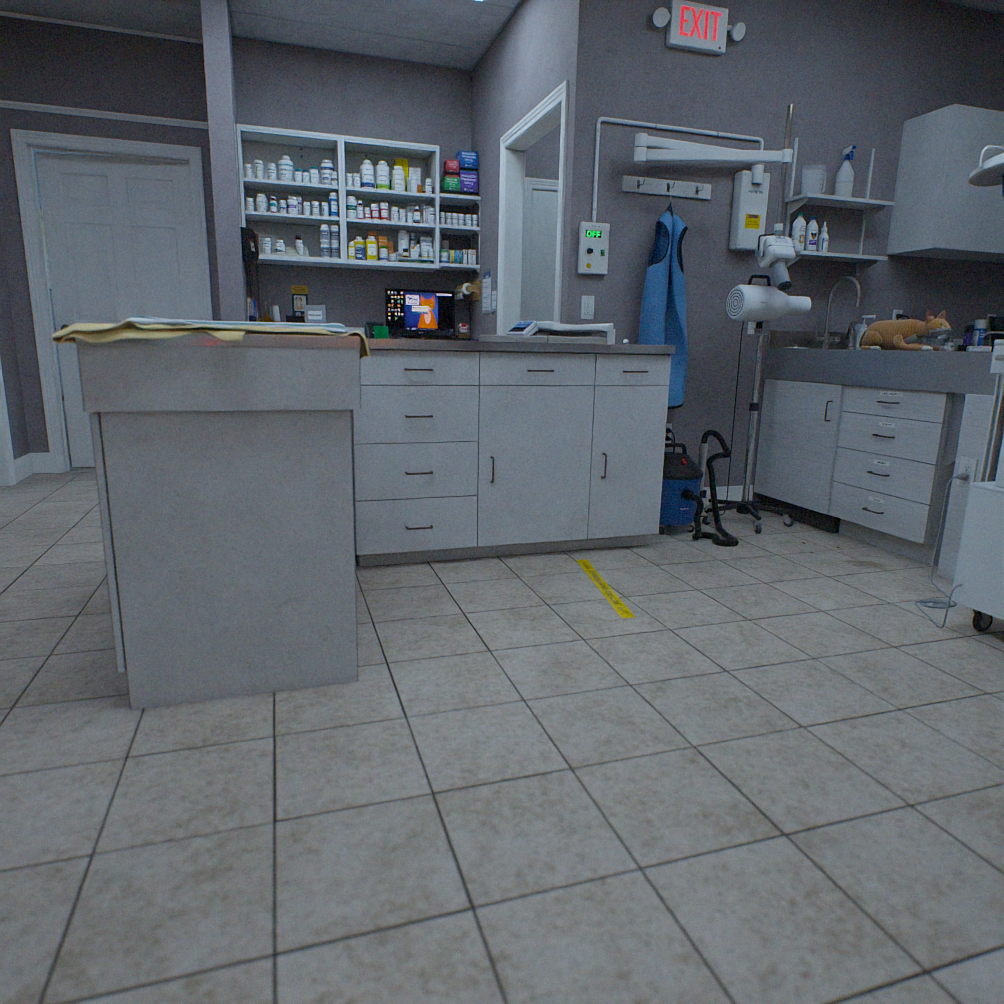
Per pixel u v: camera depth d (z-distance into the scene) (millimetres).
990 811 1410
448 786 1453
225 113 3798
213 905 1135
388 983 1004
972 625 2376
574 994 993
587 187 3361
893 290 4045
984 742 1660
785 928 1114
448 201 4835
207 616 1734
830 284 3904
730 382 3840
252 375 1630
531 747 1600
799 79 3581
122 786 1431
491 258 4602
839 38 3601
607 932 1099
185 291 4776
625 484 3085
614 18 3230
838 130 3713
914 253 3917
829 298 3797
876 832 1341
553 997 987
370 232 4665
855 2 3586
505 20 4065
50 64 4214
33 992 979
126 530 1634
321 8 3974
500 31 4209
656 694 1857
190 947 1056
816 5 3523
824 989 1009
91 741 1588
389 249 4746
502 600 2517
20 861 1222
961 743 1654
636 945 1076
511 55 4052
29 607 2361
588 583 2717
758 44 3473
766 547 3264
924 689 1916
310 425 1712
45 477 4527
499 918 1121
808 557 3120
